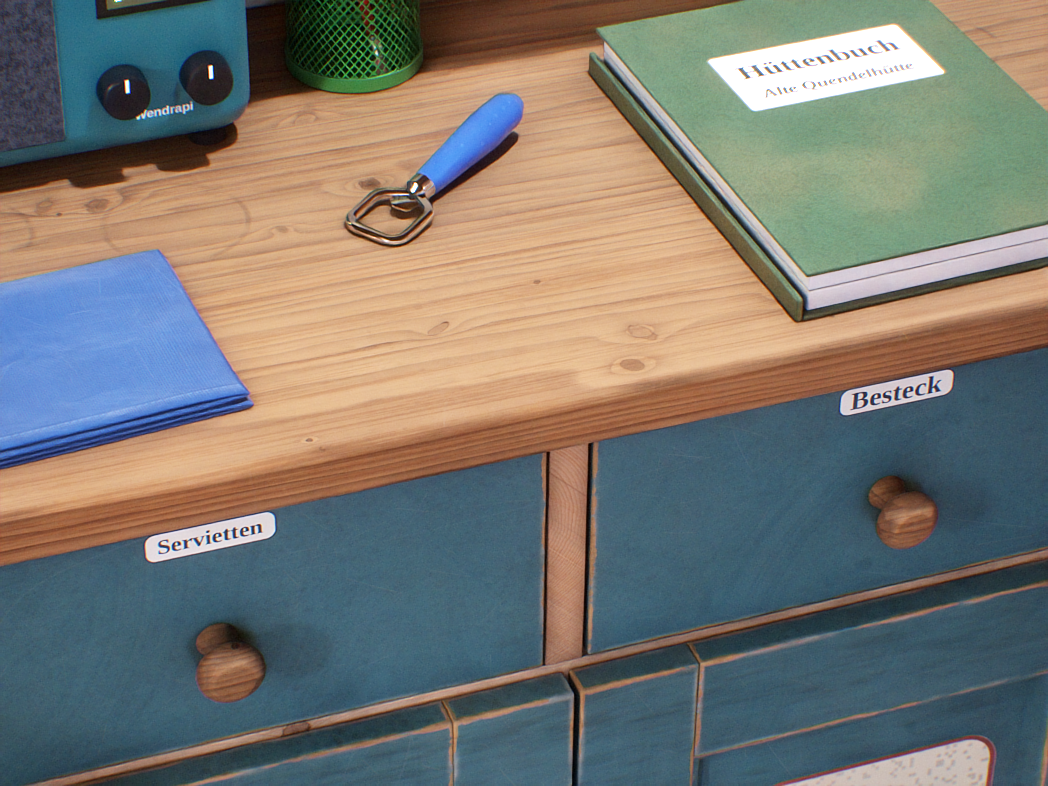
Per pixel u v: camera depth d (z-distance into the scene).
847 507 1.615
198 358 1.479
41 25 1.560
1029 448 1.639
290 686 1.545
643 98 1.680
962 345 1.537
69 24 1.568
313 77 1.708
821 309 1.529
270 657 1.529
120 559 1.458
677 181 1.635
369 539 1.507
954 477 1.631
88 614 1.470
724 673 1.626
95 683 1.497
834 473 1.597
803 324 1.523
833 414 1.572
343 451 1.433
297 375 1.479
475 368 1.486
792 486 1.591
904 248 1.528
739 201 1.580
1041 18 1.795
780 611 1.647
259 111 1.690
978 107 1.648
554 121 1.686
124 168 1.638
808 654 1.641
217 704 1.535
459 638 1.569
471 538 1.531
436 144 1.664
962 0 1.812
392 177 1.634
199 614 1.496
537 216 1.604
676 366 1.491
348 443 1.435
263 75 1.724
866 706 1.683
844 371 1.519
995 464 1.637
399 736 1.566
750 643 1.630
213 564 1.480
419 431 1.445
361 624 1.538
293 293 1.539
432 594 1.544
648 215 1.606
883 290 1.540
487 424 1.455
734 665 1.626
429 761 1.585
